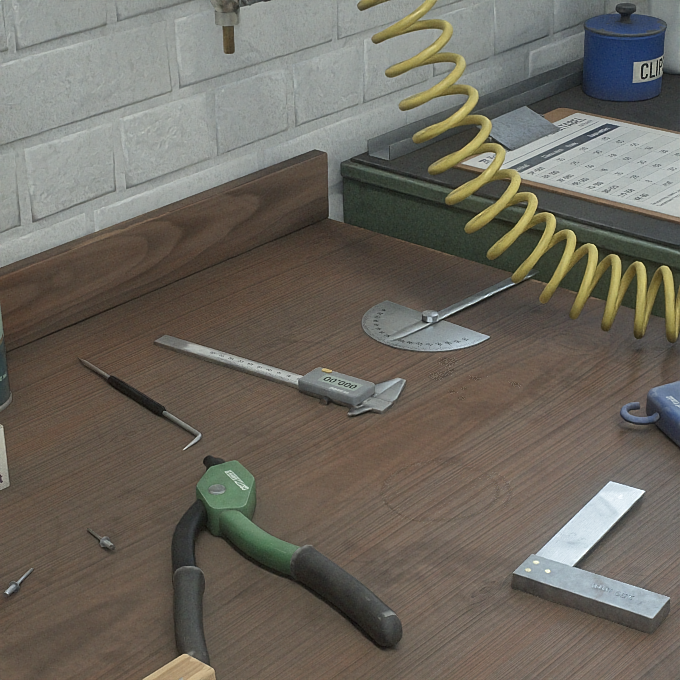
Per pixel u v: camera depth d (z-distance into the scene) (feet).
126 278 5.033
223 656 3.436
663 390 4.298
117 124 4.978
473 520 3.895
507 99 6.097
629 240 5.035
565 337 4.781
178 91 5.129
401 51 5.869
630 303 5.121
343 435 4.279
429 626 3.517
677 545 3.782
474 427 4.305
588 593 3.546
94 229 5.020
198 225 5.205
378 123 5.875
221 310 4.998
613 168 5.535
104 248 4.933
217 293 5.113
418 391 4.494
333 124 5.712
